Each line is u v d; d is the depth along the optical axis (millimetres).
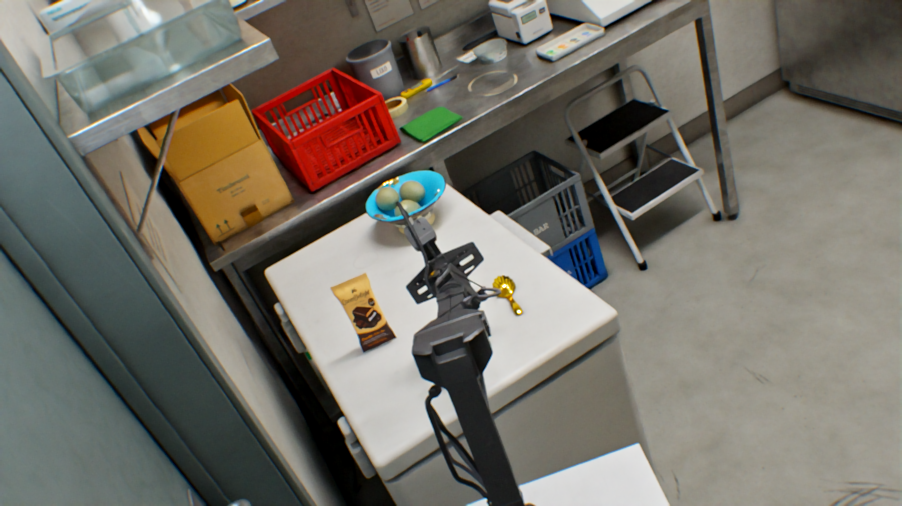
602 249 3057
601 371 1521
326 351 1673
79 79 1189
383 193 1899
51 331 910
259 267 2793
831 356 2287
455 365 953
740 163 3212
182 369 1072
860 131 3116
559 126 3123
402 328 1650
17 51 1042
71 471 732
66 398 831
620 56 2407
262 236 2102
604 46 2350
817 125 3248
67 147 910
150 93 988
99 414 910
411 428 1405
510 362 1457
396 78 2540
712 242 2872
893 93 2939
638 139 3262
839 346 2306
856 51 2991
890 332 2286
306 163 2145
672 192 2830
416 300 1409
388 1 2613
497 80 2411
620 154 3318
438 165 2277
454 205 1989
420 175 1992
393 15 2640
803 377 2260
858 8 2883
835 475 1987
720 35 3302
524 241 1792
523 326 1527
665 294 2732
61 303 953
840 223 2727
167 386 1072
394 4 2626
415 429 1399
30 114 874
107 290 984
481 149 3006
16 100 857
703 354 2455
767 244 2765
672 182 2856
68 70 1270
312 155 2384
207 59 1030
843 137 3122
